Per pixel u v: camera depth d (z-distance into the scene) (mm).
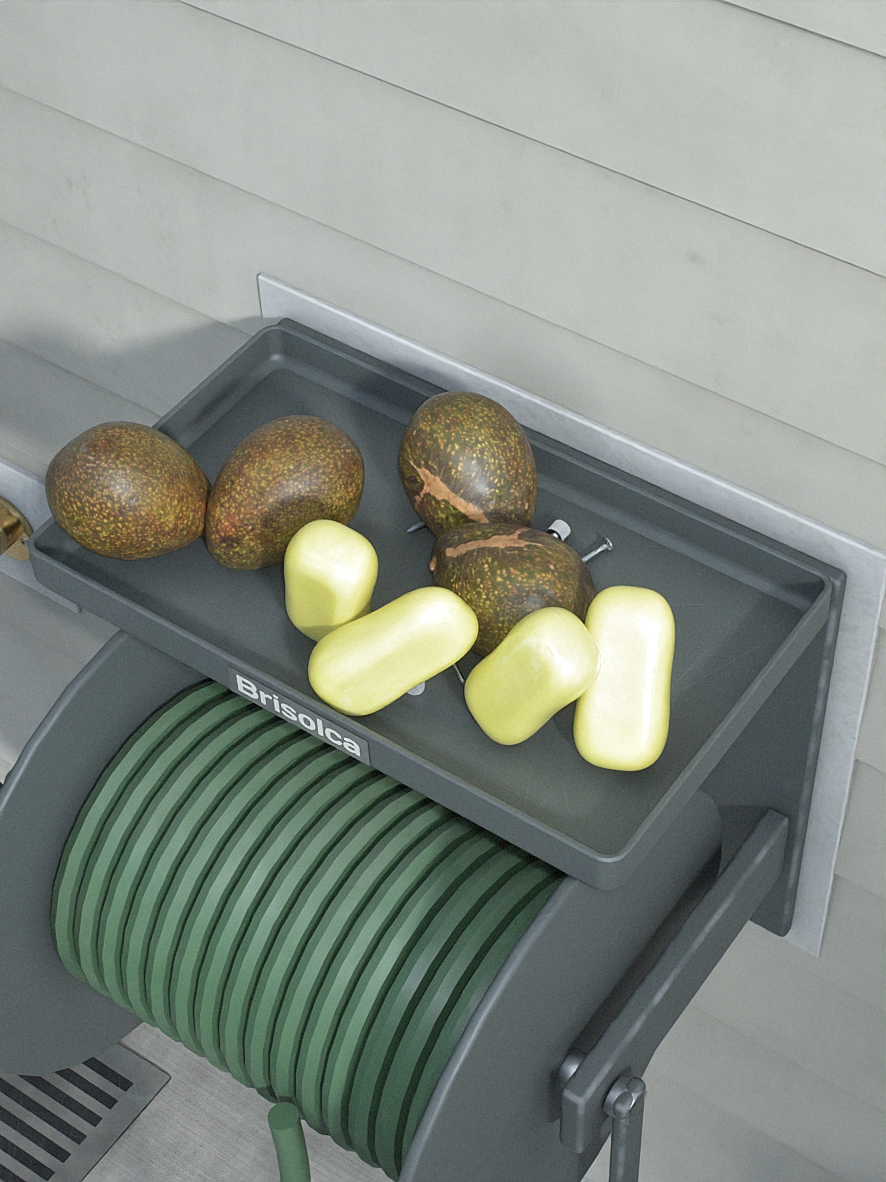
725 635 1167
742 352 1117
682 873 1279
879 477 1122
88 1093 2067
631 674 1080
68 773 1248
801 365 1099
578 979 1192
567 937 1143
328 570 1091
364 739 1102
